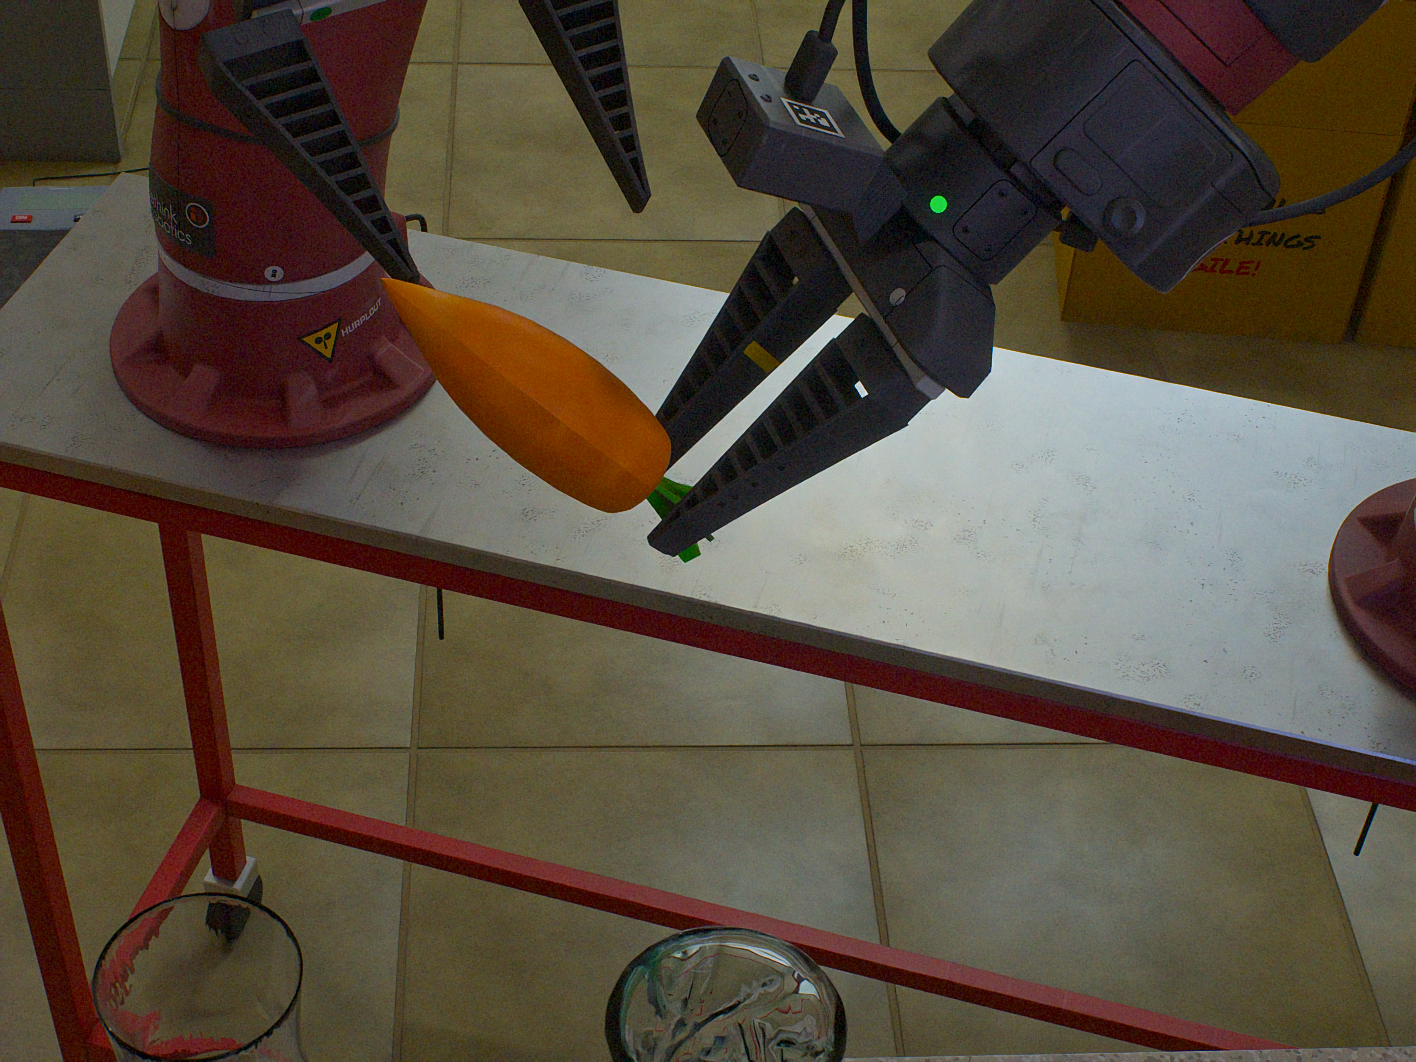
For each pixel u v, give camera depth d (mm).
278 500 1276
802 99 656
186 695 1836
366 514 1271
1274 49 643
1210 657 1218
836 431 685
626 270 2882
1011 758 2274
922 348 660
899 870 2157
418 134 3102
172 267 1296
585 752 2252
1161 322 2837
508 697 2303
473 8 3376
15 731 1494
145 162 3017
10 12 2854
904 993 2047
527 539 1262
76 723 2246
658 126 3149
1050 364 1409
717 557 1258
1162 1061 910
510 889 2115
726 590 1238
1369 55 2562
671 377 1380
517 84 3216
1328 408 2739
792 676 2347
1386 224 2738
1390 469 1348
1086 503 1310
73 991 1683
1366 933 2126
